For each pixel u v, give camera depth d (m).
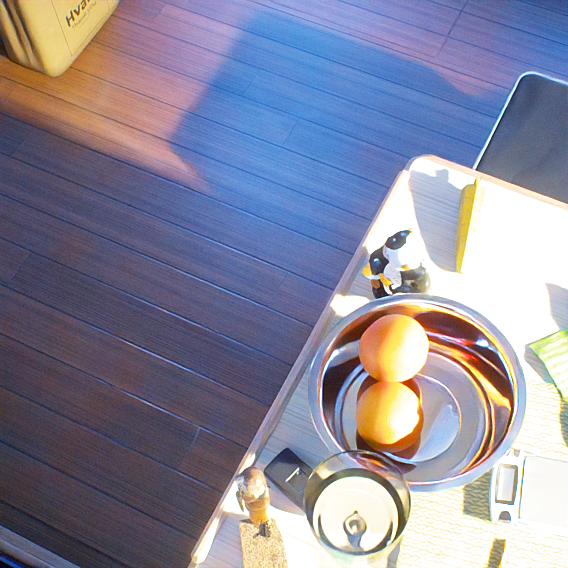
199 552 0.882
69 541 1.641
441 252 1.056
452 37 2.225
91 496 1.681
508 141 1.520
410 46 2.213
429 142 2.069
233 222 1.971
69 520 1.660
